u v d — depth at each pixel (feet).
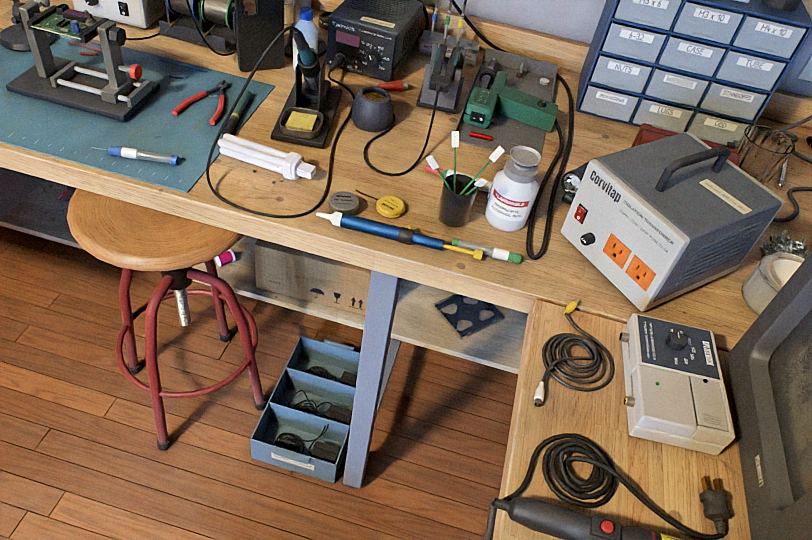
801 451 2.002
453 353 5.132
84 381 5.098
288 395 5.236
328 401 5.245
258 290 5.291
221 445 4.871
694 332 2.544
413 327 5.228
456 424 5.261
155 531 4.376
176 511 4.487
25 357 5.180
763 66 3.463
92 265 5.947
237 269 5.422
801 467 2.001
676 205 2.604
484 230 3.035
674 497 2.194
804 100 4.022
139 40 3.836
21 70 3.450
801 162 3.836
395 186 3.180
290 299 5.268
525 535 2.035
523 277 2.847
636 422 2.279
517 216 2.977
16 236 6.067
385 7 3.825
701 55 3.504
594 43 3.882
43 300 5.593
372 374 3.701
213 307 5.779
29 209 5.598
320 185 3.111
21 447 4.662
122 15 3.869
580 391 2.454
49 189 5.804
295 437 4.955
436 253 2.883
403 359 5.648
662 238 2.544
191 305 5.763
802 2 3.492
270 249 4.951
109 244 3.469
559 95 4.025
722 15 3.344
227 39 3.919
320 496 4.694
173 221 3.663
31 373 5.087
